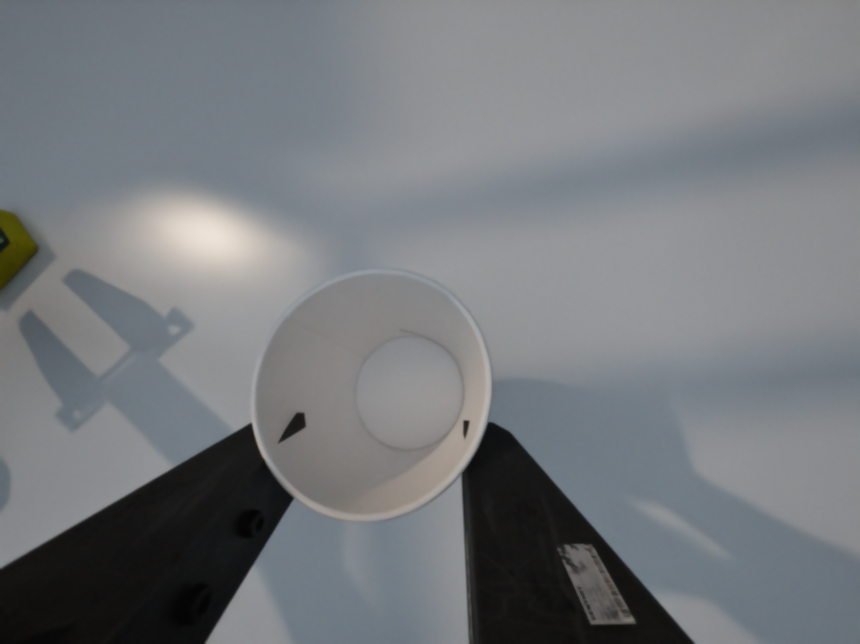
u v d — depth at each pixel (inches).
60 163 11.65
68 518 10.23
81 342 10.78
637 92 8.83
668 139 8.59
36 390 10.87
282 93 10.52
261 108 10.58
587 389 8.31
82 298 10.94
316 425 4.44
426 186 9.48
